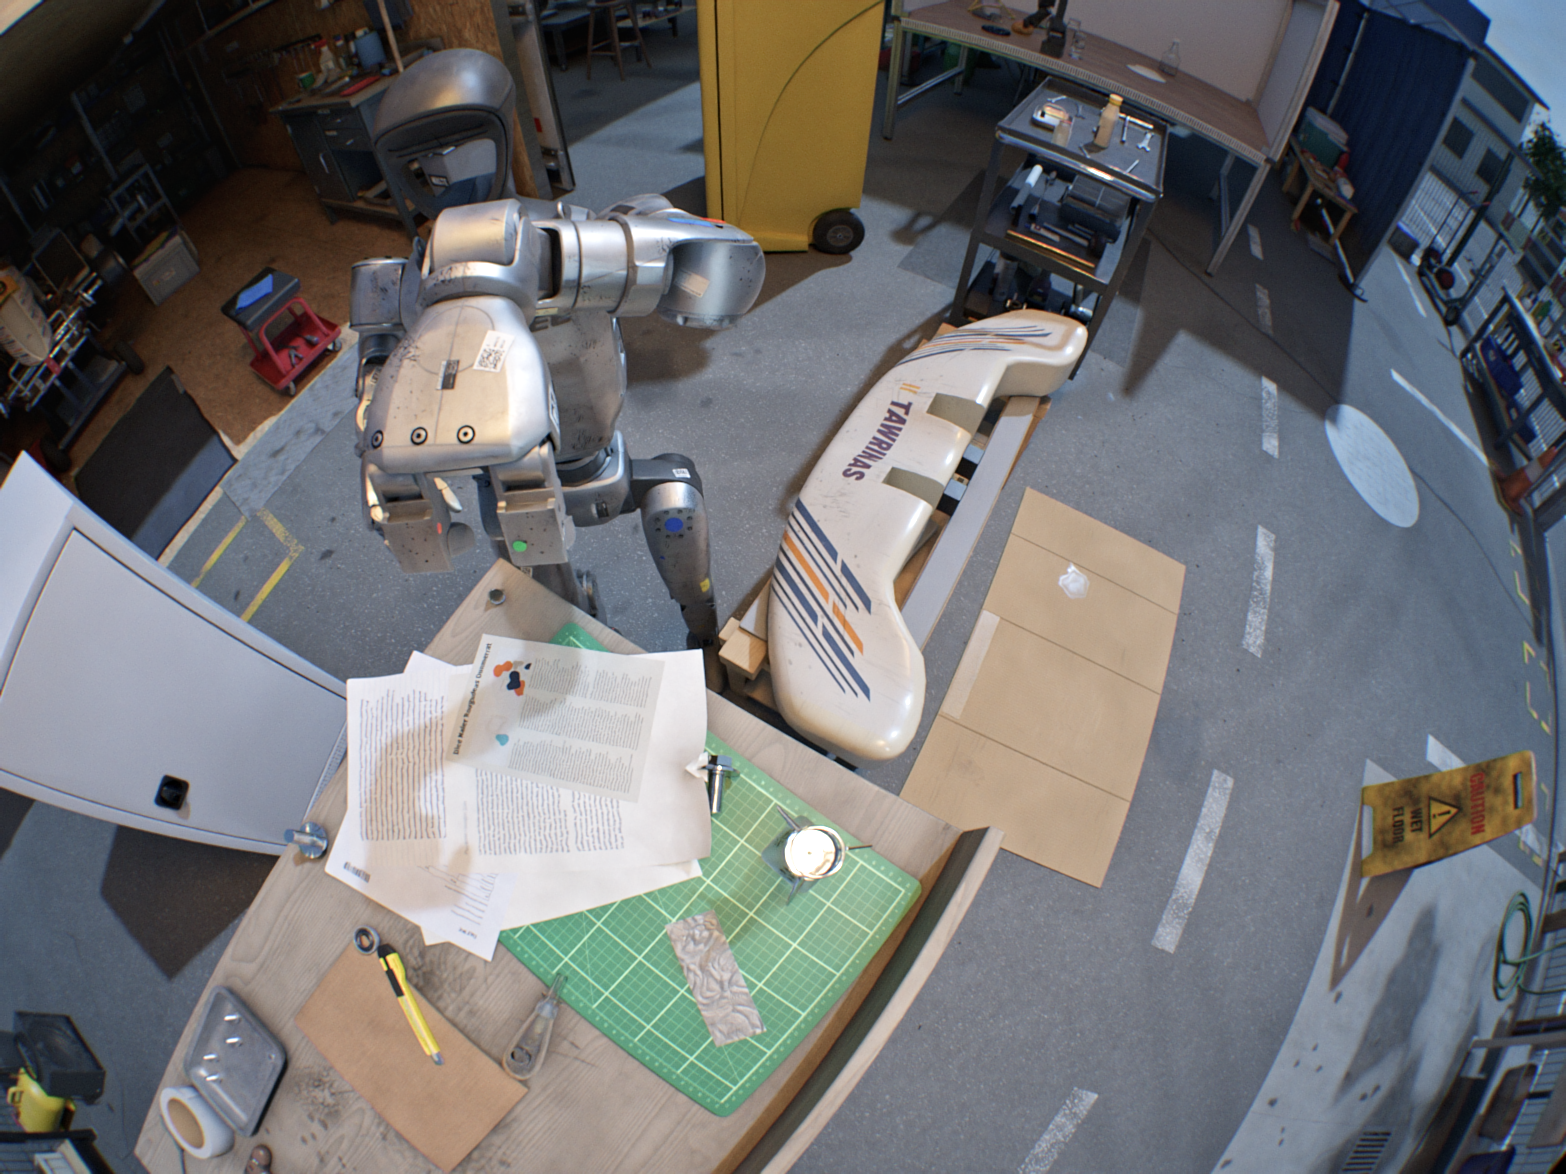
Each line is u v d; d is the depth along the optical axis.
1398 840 0.977
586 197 2.533
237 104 2.886
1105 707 1.385
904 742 0.845
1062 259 1.442
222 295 2.494
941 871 0.521
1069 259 1.445
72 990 0.822
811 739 0.932
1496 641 1.336
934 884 0.513
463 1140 0.375
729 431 1.810
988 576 1.571
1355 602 1.482
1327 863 1.105
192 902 1.108
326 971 0.456
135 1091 0.703
